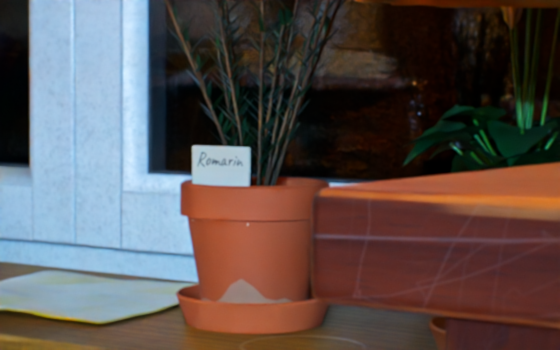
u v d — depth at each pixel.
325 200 0.291
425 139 0.886
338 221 0.289
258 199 0.976
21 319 1.042
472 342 0.301
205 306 0.990
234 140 1.034
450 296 0.275
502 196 0.271
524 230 0.265
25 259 1.411
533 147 0.936
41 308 1.056
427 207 0.277
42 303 1.094
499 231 0.268
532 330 0.293
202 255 1.009
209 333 0.987
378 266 0.284
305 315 0.997
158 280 1.262
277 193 0.978
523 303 0.266
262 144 1.015
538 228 0.264
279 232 0.987
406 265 0.280
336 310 1.095
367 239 0.285
